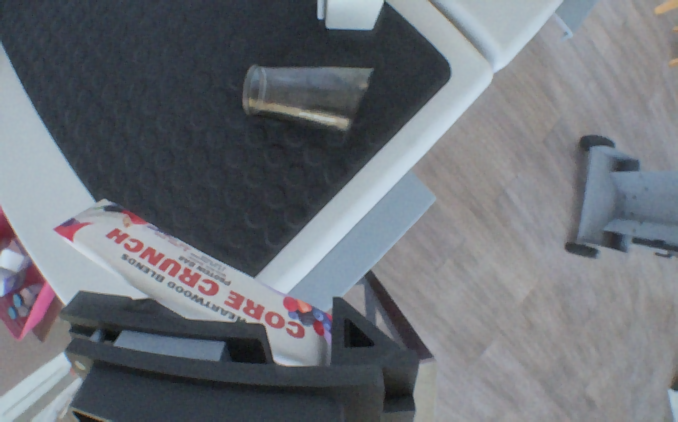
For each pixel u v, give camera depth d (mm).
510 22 255
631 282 1358
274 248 246
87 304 100
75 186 234
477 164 1239
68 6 216
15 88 220
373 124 247
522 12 256
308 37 239
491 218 1256
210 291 136
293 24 238
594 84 1271
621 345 1384
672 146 1349
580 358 1352
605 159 1159
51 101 222
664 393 1505
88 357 77
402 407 110
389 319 658
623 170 1156
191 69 233
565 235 1293
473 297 1269
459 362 1284
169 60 231
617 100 1289
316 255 256
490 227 1258
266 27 236
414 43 246
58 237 234
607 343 1368
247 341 92
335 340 122
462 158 1233
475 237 1254
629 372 1415
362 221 267
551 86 1250
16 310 477
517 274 1281
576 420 1392
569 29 274
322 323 156
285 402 74
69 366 882
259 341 92
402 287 1242
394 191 268
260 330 95
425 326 1259
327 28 240
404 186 269
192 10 230
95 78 226
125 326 92
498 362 1302
